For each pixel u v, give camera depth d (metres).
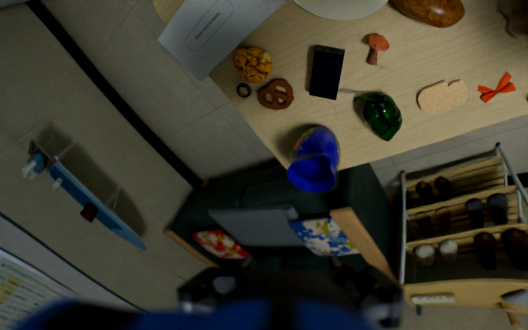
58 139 1.463
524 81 0.359
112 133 1.790
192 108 1.743
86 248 1.408
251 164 1.924
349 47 0.447
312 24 0.442
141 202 1.818
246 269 0.195
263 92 0.549
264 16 0.382
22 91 1.333
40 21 1.498
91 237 1.458
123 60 1.651
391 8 0.376
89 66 1.742
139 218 1.767
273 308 0.063
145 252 1.714
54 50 1.548
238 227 1.660
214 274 0.182
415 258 1.235
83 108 1.654
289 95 0.539
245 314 0.061
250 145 1.798
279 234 1.557
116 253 1.551
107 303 1.375
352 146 0.590
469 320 0.941
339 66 0.449
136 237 1.422
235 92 0.596
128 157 1.841
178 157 2.168
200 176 2.245
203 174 2.209
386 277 0.154
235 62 0.529
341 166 0.640
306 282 0.101
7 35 1.325
